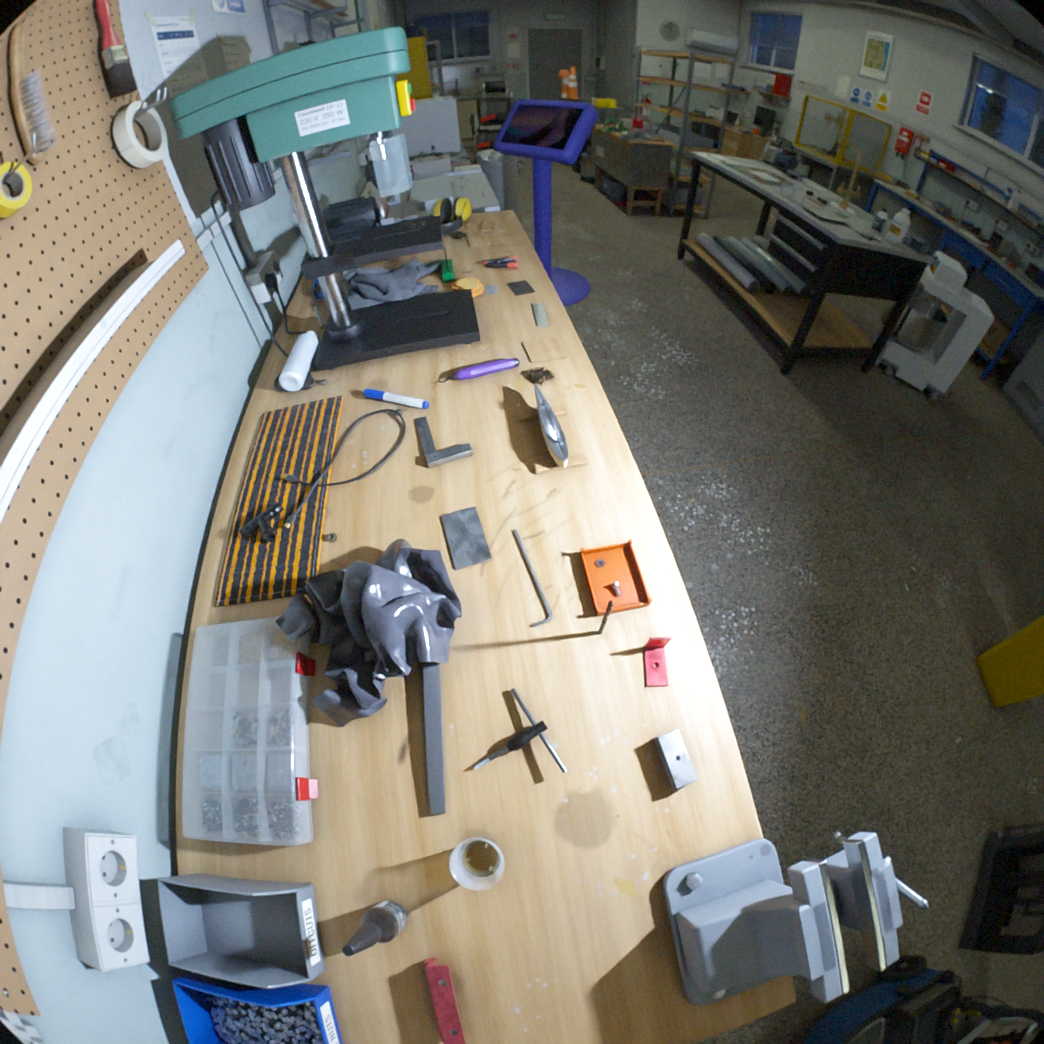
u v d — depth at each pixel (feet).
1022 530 5.076
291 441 2.296
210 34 1.405
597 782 1.371
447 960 1.034
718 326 7.921
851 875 0.850
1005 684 3.472
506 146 6.303
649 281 8.957
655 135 10.033
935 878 2.708
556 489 2.057
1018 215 5.068
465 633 1.689
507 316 2.912
